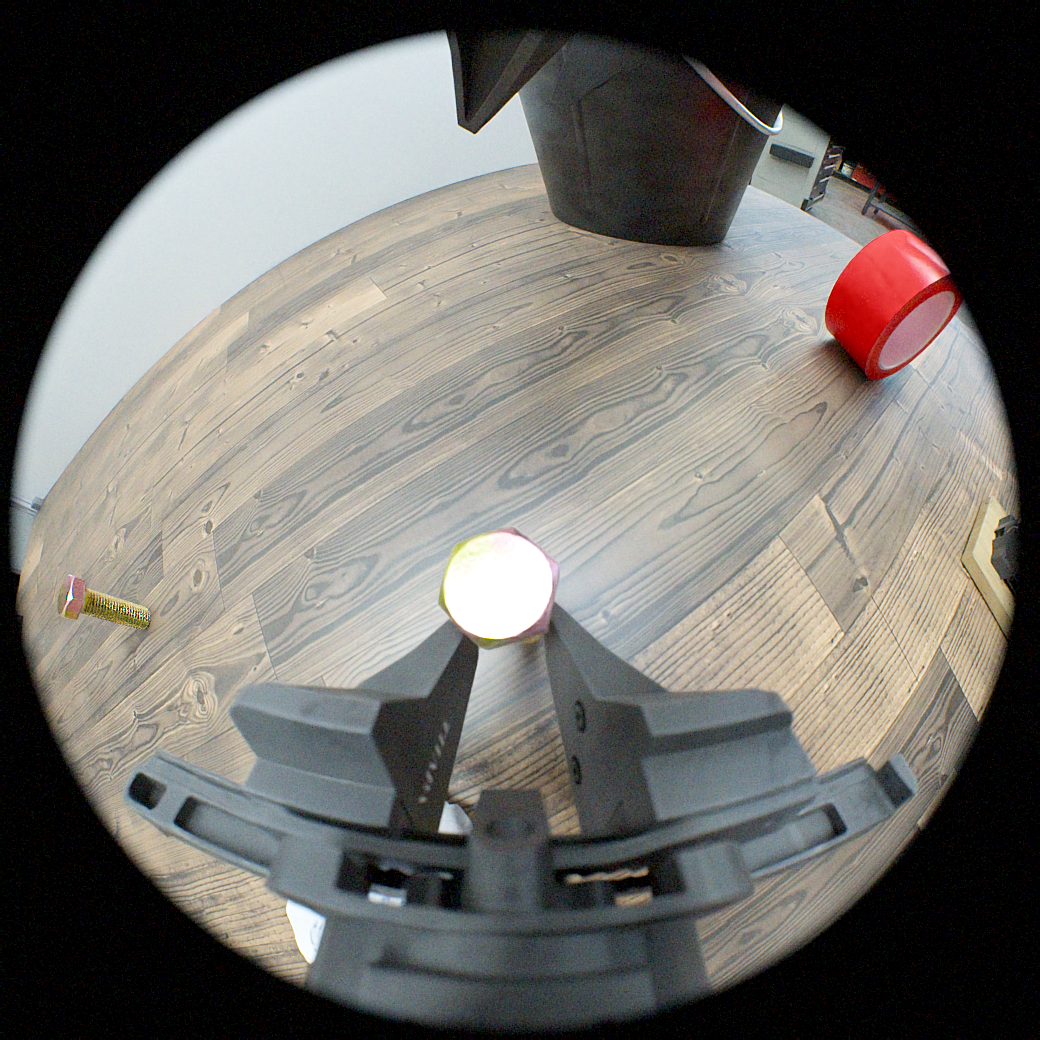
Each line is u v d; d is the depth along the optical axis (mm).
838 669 126
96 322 244
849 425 174
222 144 196
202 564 193
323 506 194
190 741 147
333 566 179
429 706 69
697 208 218
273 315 306
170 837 120
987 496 135
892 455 161
